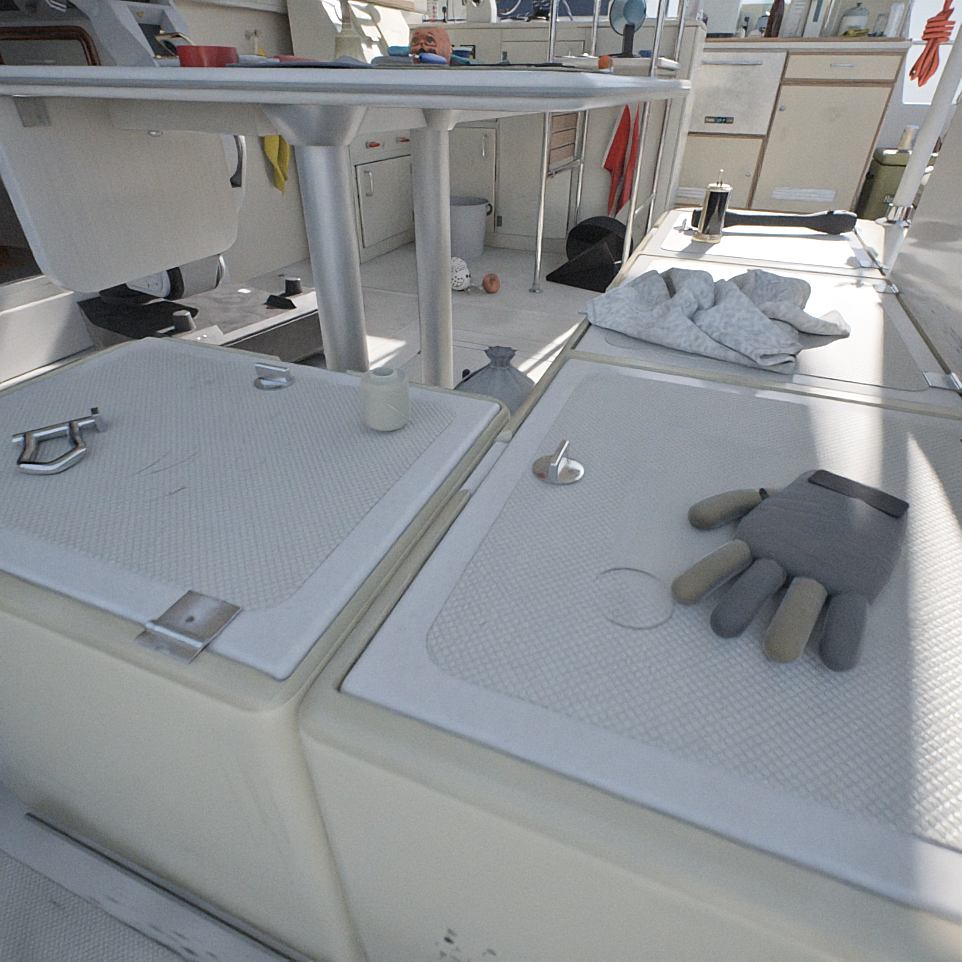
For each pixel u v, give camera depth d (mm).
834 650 304
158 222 1013
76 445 473
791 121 3171
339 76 550
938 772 269
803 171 3266
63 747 471
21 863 634
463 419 546
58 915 595
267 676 316
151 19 1243
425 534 415
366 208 2615
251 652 322
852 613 320
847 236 1238
